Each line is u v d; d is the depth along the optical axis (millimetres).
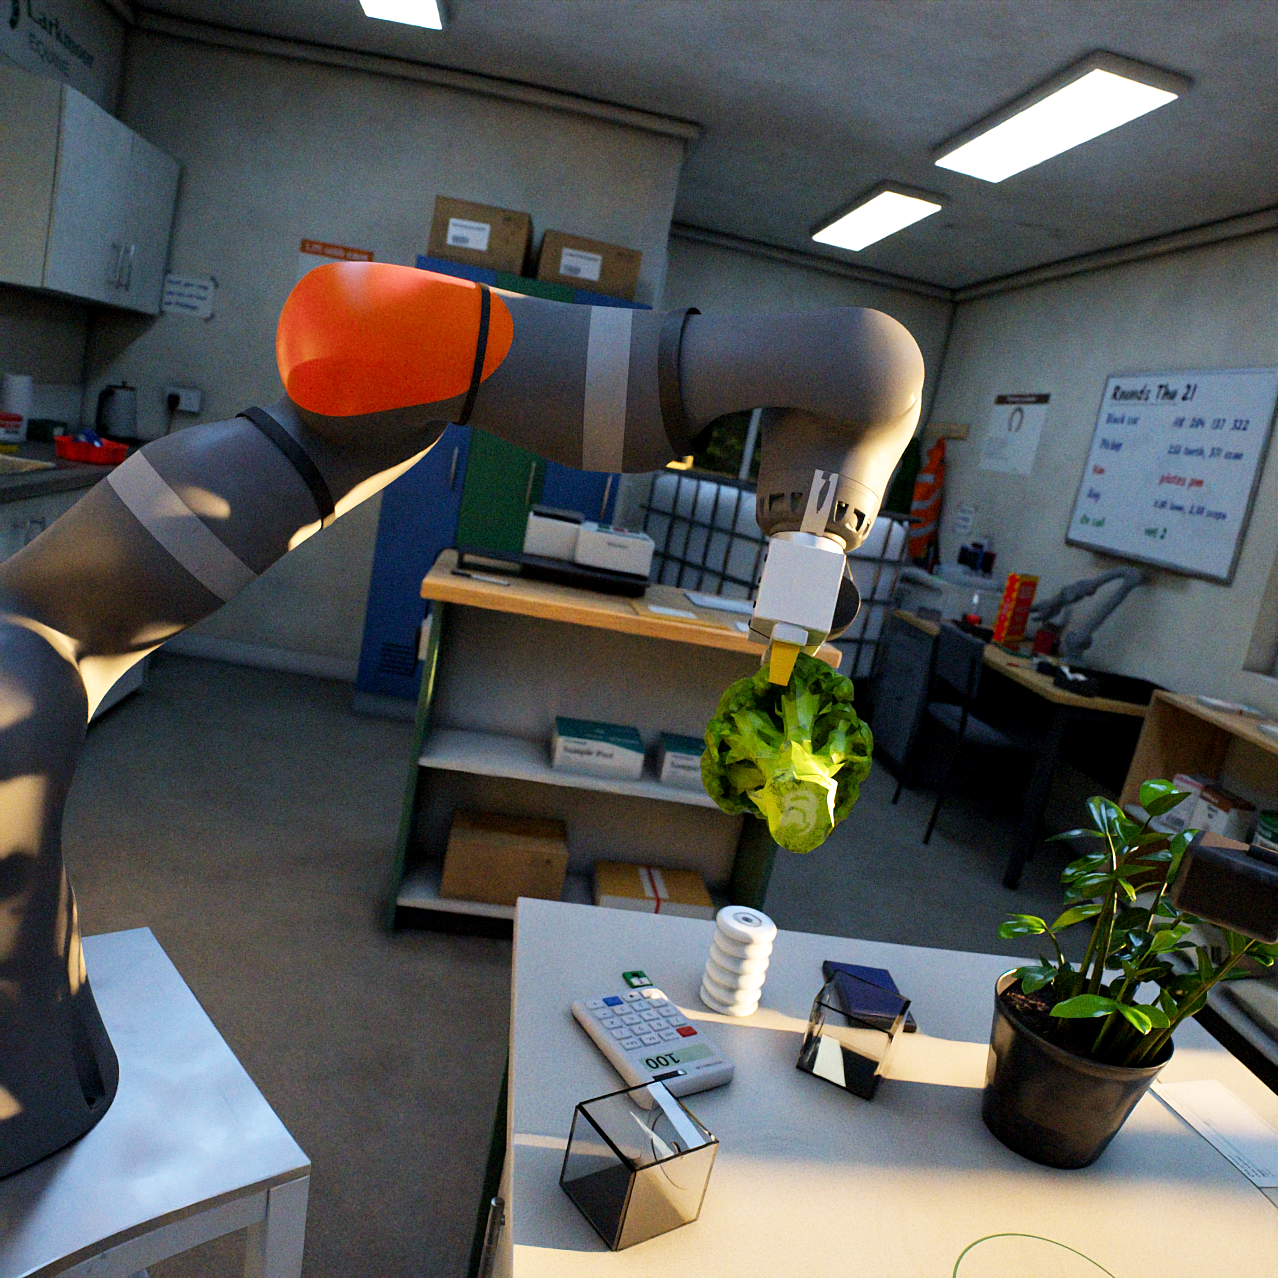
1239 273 3480
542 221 3955
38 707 682
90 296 3189
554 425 764
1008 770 4449
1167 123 2819
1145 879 3285
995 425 5321
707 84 3421
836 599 744
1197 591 3510
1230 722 2805
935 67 2847
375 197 3863
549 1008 948
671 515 5004
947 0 2405
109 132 3052
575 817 2631
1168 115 2763
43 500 2556
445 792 2574
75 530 715
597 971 1030
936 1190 787
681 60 3236
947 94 3035
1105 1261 730
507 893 2412
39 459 2849
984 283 5619
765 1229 713
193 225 3805
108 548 705
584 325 759
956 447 5770
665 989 1022
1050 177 3583
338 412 749
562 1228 679
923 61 2824
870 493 773
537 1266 639
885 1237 723
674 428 760
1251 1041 2441
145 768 2999
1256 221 3341
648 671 2559
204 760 3156
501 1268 1032
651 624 2232
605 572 2502
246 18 3472
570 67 3504
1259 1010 2492
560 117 3869
